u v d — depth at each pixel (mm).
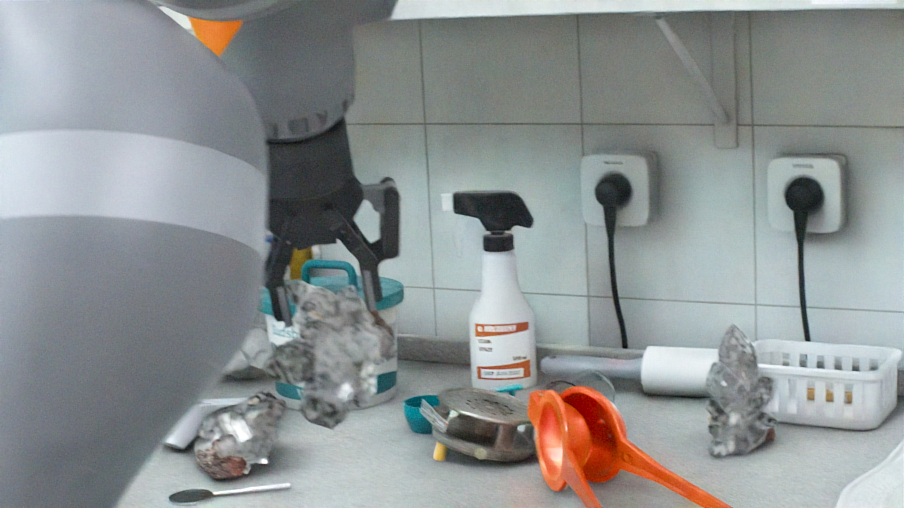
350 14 1054
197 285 581
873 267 1630
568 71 1748
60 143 569
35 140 571
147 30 603
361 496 1384
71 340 559
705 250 1714
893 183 1602
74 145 569
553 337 1821
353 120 1888
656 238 1739
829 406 1563
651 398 1645
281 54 1054
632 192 1704
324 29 1054
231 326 603
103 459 594
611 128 1738
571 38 1739
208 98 602
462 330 1875
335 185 1139
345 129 1140
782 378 1514
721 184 1691
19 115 576
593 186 1723
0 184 571
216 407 1563
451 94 1821
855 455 1412
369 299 1216
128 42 594
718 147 1682
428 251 1876
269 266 1202
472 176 1829
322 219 1173
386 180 1187
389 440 1548
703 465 1415
